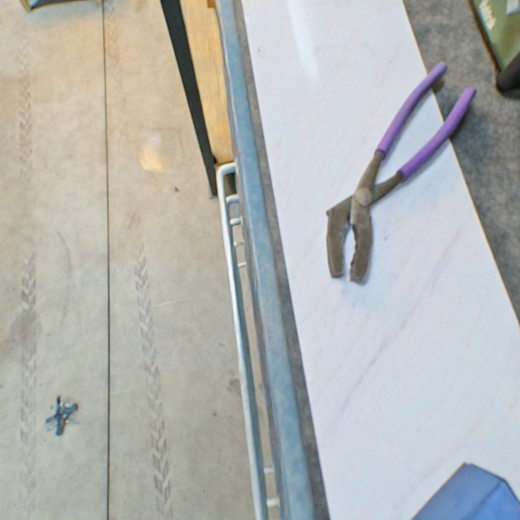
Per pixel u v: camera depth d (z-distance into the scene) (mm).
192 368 1211
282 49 340
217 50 1351
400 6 352
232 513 1082
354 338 257
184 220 1381
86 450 1144
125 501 1099
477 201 291
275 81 329
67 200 1417
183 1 1732
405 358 252
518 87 310
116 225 1381
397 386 246
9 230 1382
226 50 351
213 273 1313
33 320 1274
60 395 1196
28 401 1193
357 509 225
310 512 231
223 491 1100
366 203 273
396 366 250
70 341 1249
